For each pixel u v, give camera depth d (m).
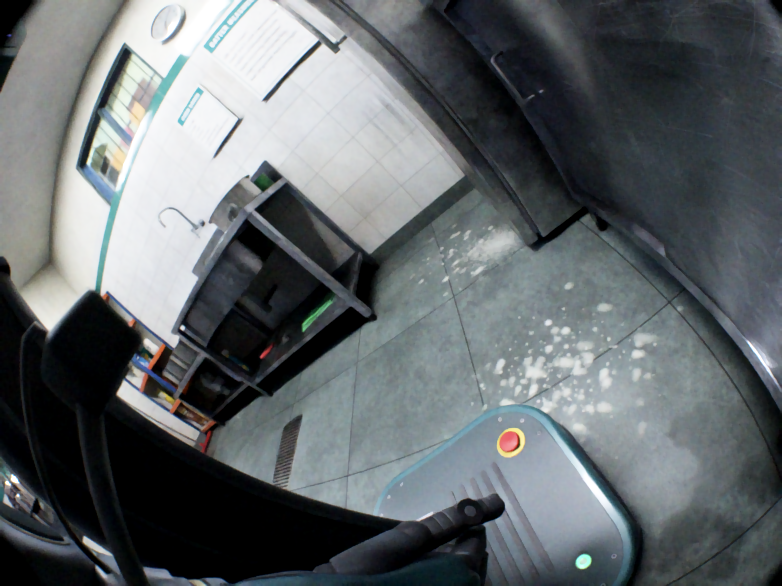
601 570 0.176
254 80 1.224
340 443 1.066
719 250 0.233
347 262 1.874
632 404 0.464
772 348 0.151
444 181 1.660
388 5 0.526
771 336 0.151
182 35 0.951
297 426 1.382
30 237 1.147
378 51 0.608
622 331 0.580
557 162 0.689
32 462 0.050
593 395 0.548
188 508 0.154
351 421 1.112
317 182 1.633
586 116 0.415
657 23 0.108
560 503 0.281
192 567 0.113
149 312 2.140
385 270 1.837
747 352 0.216
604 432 0.476
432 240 1.636
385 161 1.583
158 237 1.734
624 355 0.543
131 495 0.118
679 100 0.162
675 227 0.329
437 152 1.560
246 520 0.189
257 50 1.120
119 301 2.052
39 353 0.104
